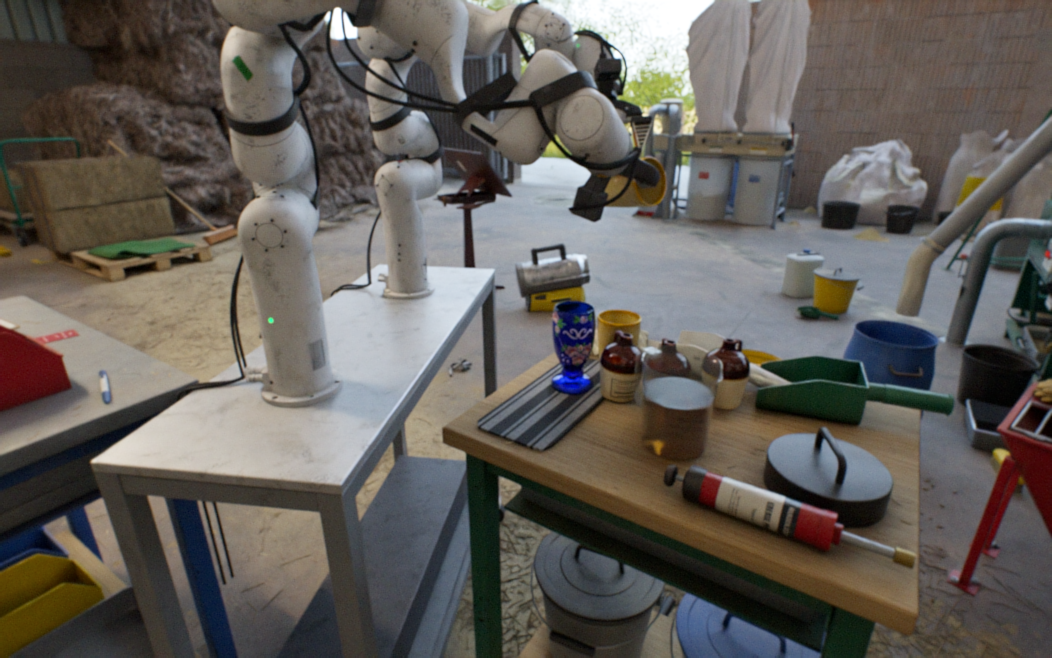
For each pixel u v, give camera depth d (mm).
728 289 4270
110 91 5671
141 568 788
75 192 4643
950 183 6319
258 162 751
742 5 5975
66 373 949
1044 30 5793
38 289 4236
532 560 1724
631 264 4934
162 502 1974
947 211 6041
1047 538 1819
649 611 1088
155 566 803
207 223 5670
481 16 1076
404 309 1272
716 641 994
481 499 915
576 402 950
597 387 1001
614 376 931
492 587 991
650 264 4935
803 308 3733
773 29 5770
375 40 1094
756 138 6141
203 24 6093
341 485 689
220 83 6338
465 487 1634
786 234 6093
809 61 7003
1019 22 5881
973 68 6185
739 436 862
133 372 1019
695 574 825
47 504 910
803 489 684
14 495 876
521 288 3673
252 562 1717
